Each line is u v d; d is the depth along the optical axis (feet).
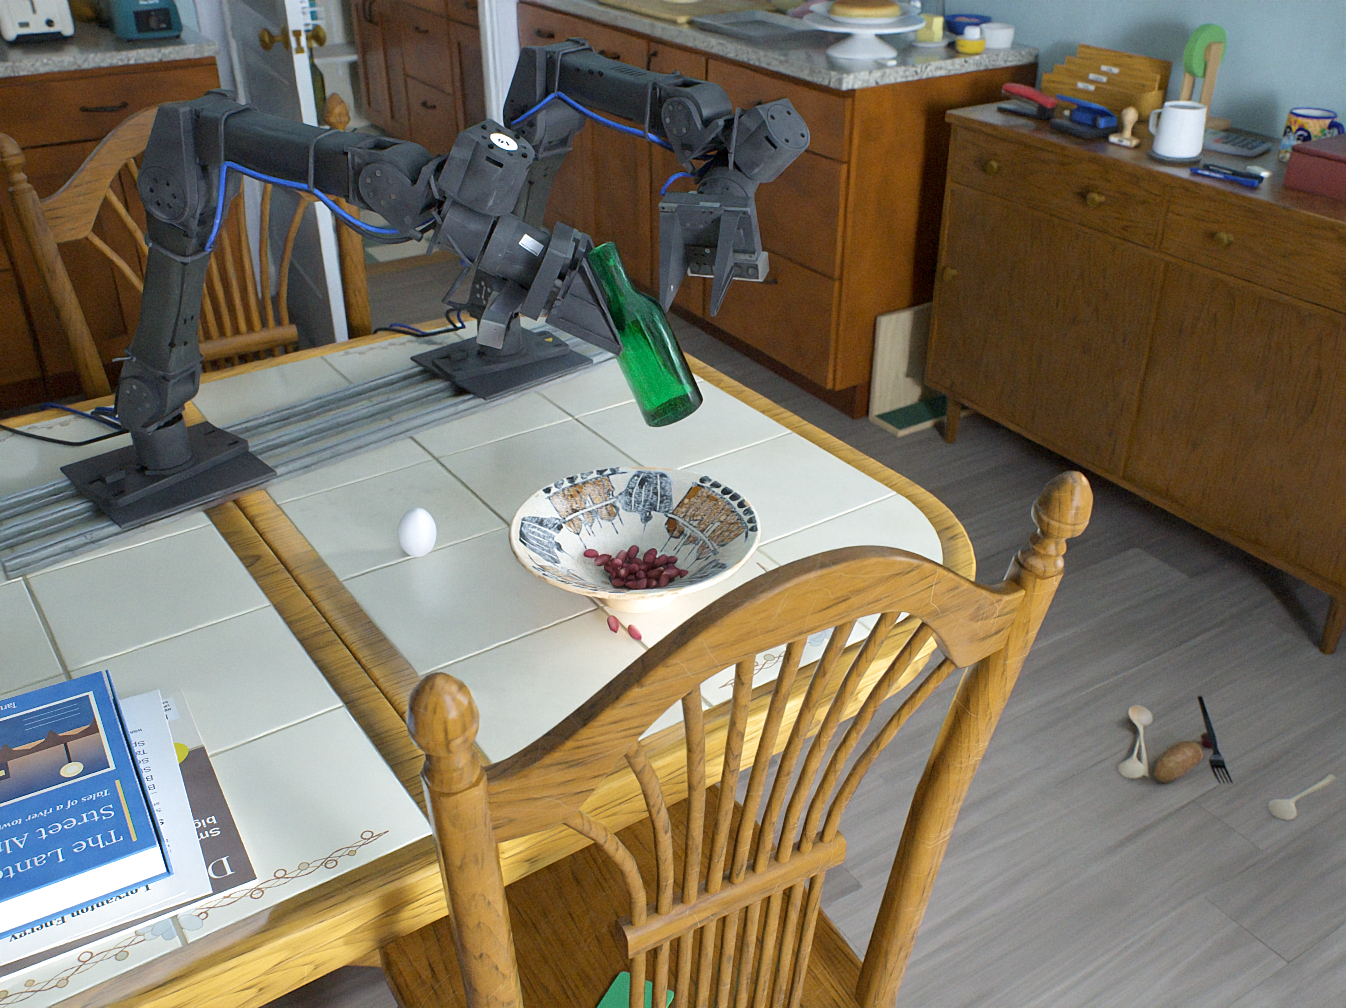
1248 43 8.870
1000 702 3.266
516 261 3.902
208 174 4.157
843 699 2.904
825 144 9.930
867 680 4.005
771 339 11.326
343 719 3.751
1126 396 8.843
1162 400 8.652
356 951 3.345
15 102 10.010
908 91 9.846
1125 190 8.350
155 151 4.032
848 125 9.698
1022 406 9.736
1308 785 7.100
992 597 2.922
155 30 10.554
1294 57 8.615
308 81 10.293
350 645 4.075
